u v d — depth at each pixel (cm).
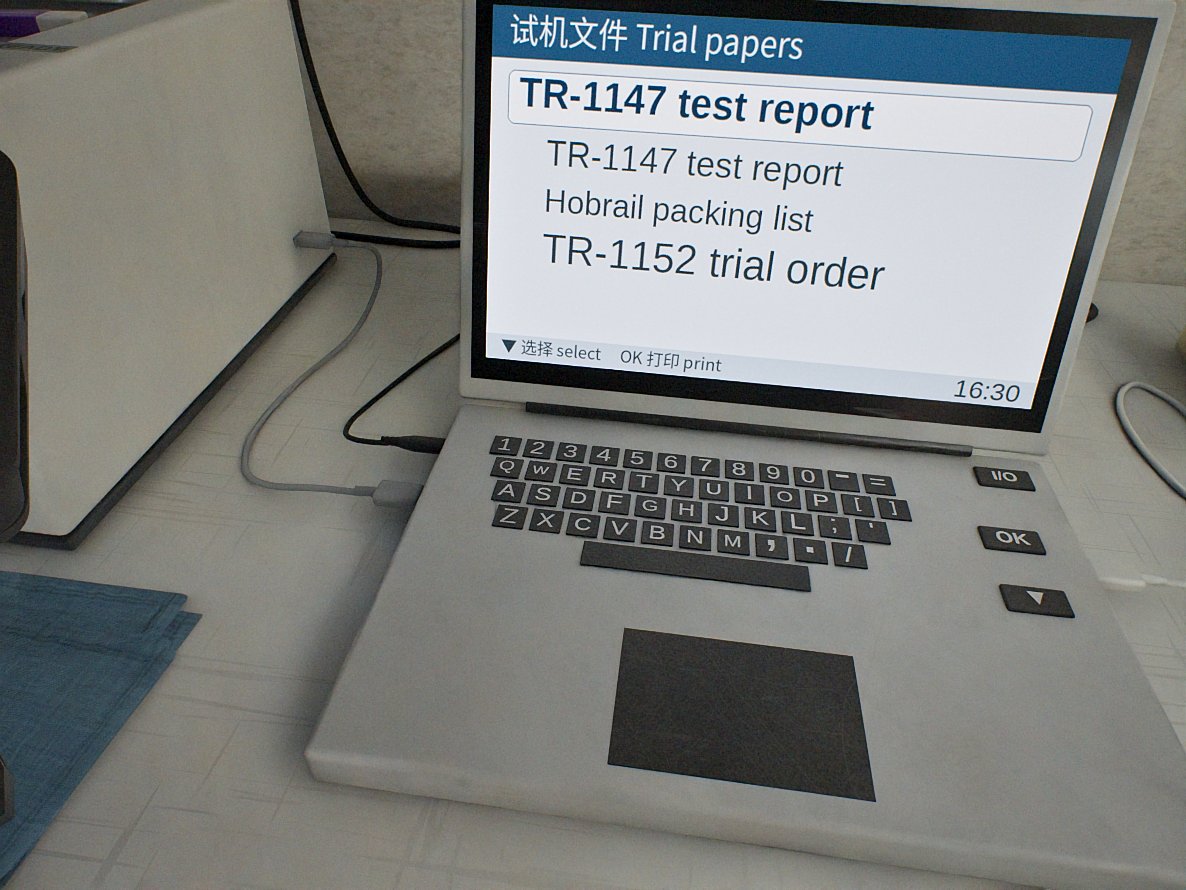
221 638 36.5
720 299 43.2
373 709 31.1
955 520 40.7
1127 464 48.6
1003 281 41.1
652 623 34.8
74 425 39.0
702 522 40.0
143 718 33.1
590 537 38.9
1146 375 56.9
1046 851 27.4
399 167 72.8
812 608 35.8
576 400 46.2
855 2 37.7
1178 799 29.0
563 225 42.9
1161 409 53.5
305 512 43.3
